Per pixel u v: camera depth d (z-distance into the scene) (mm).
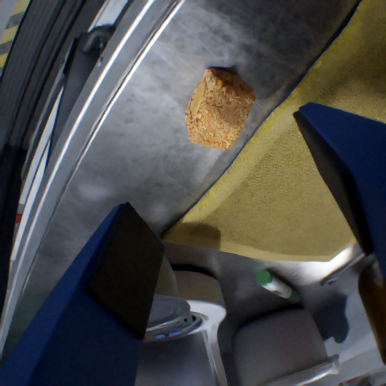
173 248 254
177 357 340
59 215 195
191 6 111
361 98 160
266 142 174
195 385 313
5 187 1055
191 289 269
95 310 56
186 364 332
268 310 468
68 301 51
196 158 181
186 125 147
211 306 277
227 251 265
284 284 358
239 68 139
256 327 459
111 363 52
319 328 577
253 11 116
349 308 535
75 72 727
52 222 199
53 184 172
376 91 157
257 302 418
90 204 193
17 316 322
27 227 216
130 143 163
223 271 309
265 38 128
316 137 51
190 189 201
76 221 203
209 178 197
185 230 227
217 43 127
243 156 179
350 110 164
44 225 199
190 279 276
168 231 229
